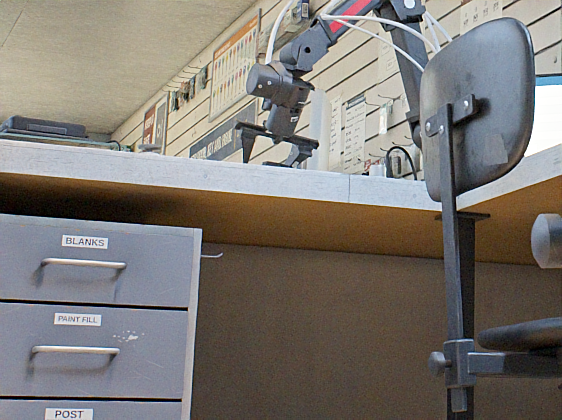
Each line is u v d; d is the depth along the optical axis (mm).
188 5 6601
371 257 3163
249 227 2793
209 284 2964
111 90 8197
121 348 2239
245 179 2397
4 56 7478
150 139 8197
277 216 2657
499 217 2665
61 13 6727
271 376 2978
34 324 2184
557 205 2530
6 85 8086
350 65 5220
